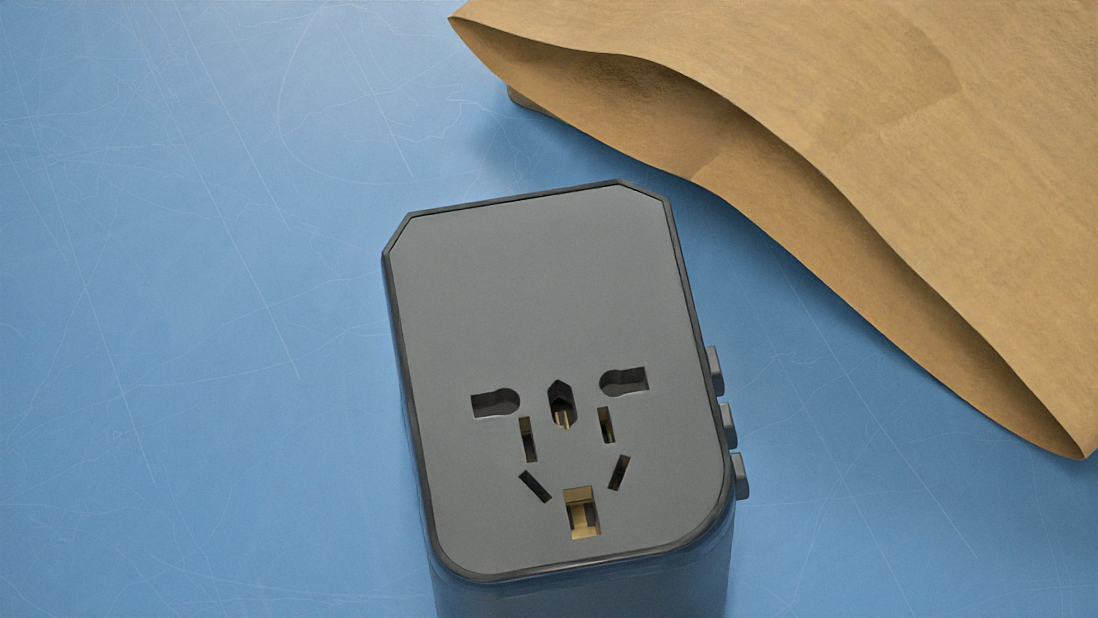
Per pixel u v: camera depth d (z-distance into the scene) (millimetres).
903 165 470
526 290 439
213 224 509
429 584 469
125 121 522
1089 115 486
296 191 513
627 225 445
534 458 439
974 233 469
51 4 537
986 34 489
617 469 424
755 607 465
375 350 494
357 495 478
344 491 479
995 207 472
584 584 418
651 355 432
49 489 480
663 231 444
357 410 487
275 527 475
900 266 482
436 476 422
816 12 483
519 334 435
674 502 418
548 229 445
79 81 527
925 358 484
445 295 439
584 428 425
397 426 485
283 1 536
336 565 471
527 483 428
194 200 512
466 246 444
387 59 528
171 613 467
